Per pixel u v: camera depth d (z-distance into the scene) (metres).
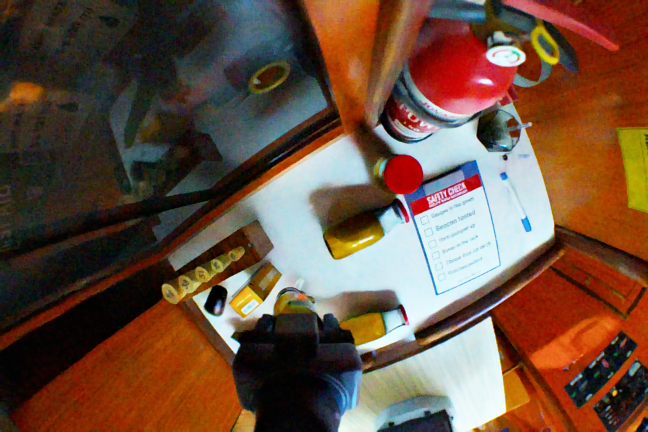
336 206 0.407
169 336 0.402
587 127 0.169
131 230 0.415
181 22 0.096
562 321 0.675
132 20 0.096
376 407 0.473
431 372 0.429
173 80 0.104
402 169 0.248
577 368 0.414
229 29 0.094
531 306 0.925
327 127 0.347
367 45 0.107
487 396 0.425
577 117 0.181
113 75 0.110
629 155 0.103
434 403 0.415
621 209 0.142
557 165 0.274
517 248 0.366
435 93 0.145
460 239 0.379
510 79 0.105
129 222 0.418
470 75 0.110
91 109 0.118
